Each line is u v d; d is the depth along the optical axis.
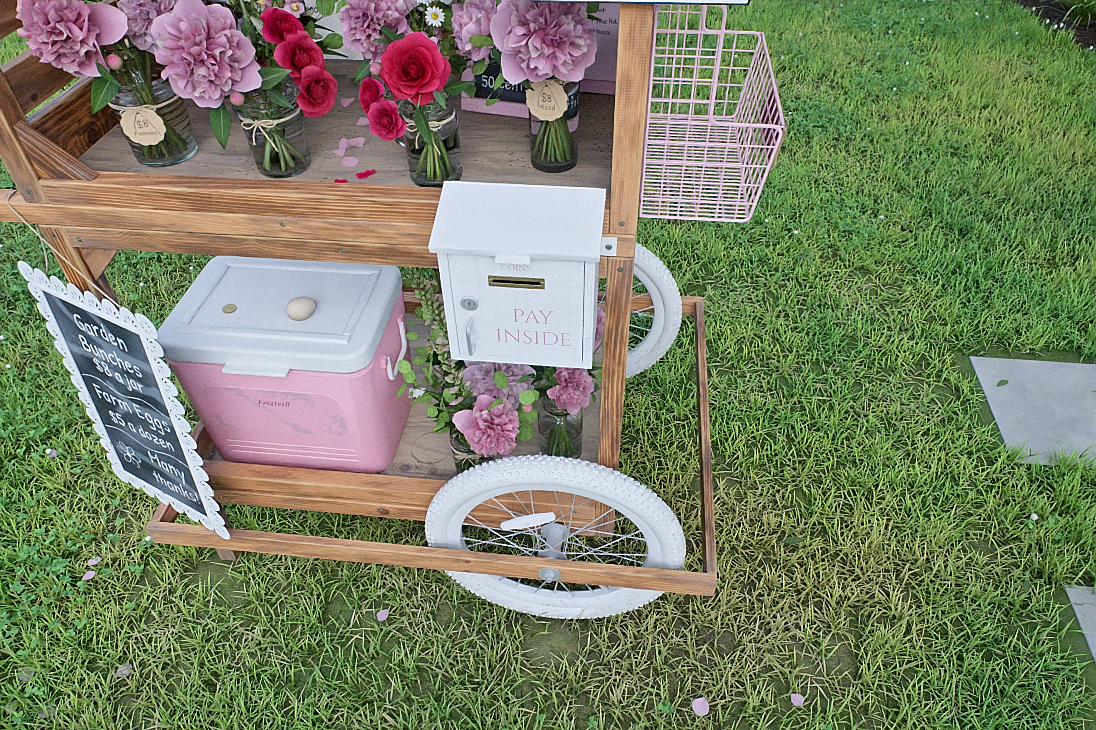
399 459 1.633
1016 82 3.612
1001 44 3.915
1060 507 1.861
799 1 4.388
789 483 1.921
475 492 1.378
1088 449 1.986
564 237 0.966
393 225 1.088
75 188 1.108
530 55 0.937
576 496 1.507
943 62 3.729
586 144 1.221
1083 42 3.934
